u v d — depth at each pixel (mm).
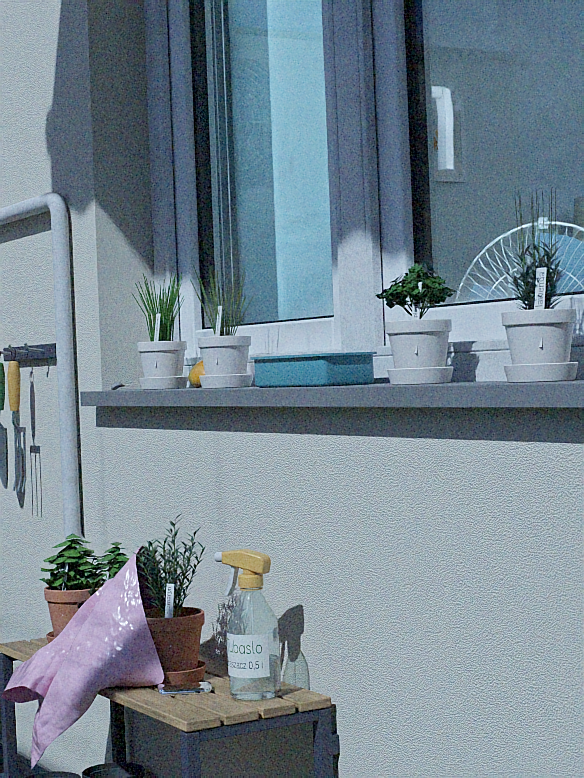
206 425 2579
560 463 1783
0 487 3509
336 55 2403
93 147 2961
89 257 2993
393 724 2115
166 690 2283
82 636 2374
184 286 2958
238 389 2390
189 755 2110
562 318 1815
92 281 2985
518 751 1873
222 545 2545
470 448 1935
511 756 1885
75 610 2699
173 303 2770
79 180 3023
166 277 2975
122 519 2904
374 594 2144
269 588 2410
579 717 1770
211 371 2549
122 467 2894
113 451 2928
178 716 2142
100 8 2971
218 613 2568
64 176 3091
